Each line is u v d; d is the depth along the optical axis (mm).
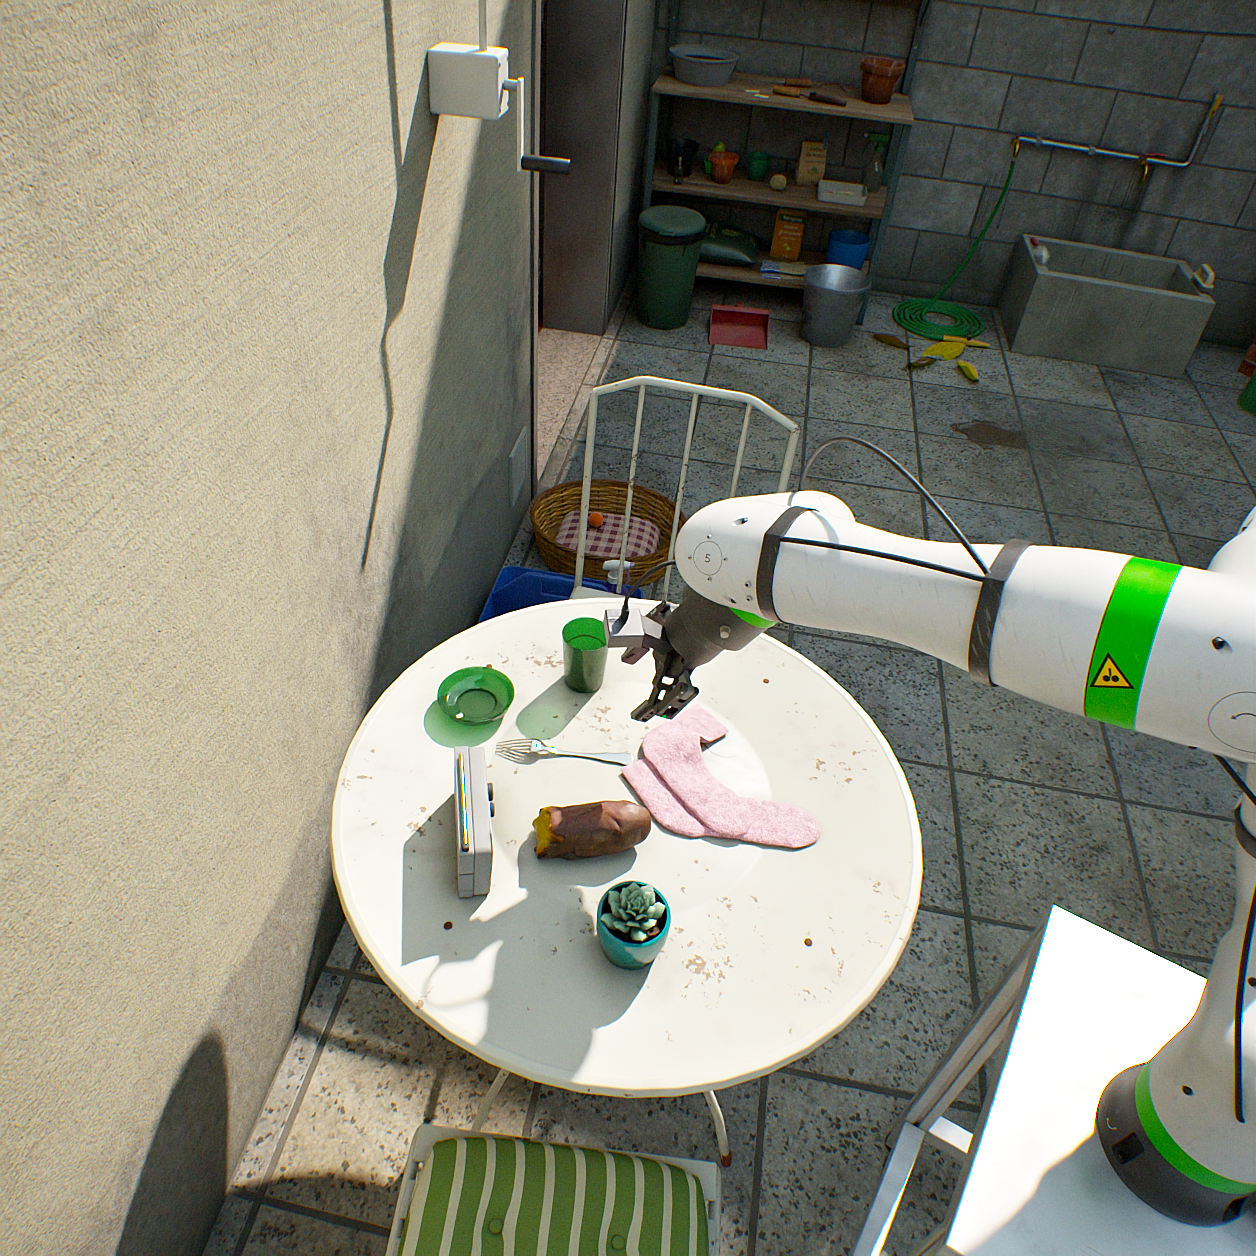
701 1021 1017
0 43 692
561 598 2390
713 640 1031
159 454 1001
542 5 3093
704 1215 1107
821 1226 1516
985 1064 1729
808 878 1156
